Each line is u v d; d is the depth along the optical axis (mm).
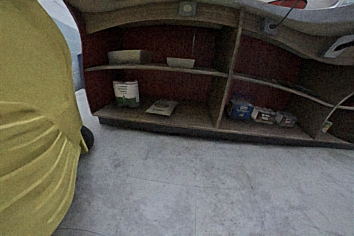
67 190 198
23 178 143
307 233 301
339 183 499
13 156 142
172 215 386
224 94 639
